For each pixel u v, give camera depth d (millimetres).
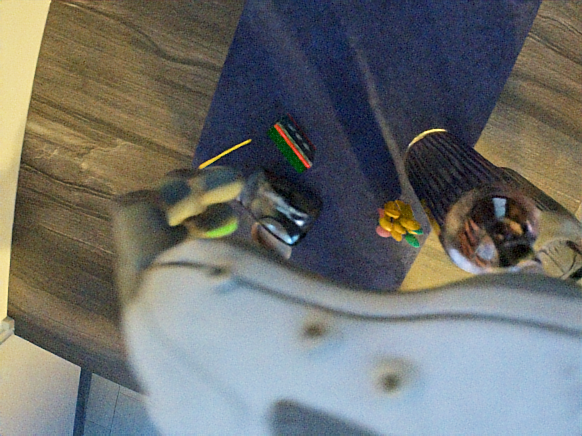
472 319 60
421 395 59
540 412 51
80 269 697
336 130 564
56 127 612
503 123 538
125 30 551
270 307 75
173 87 572
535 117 529
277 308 75
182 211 146
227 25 536
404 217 534
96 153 619
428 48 514
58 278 710
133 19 544
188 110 581
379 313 70
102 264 687
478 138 545
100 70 574
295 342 71
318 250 628
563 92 512
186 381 83
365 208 598
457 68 517
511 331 56
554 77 507
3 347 1026
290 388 69
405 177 576
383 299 73
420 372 60
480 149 554
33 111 607
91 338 749
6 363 1066
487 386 55
